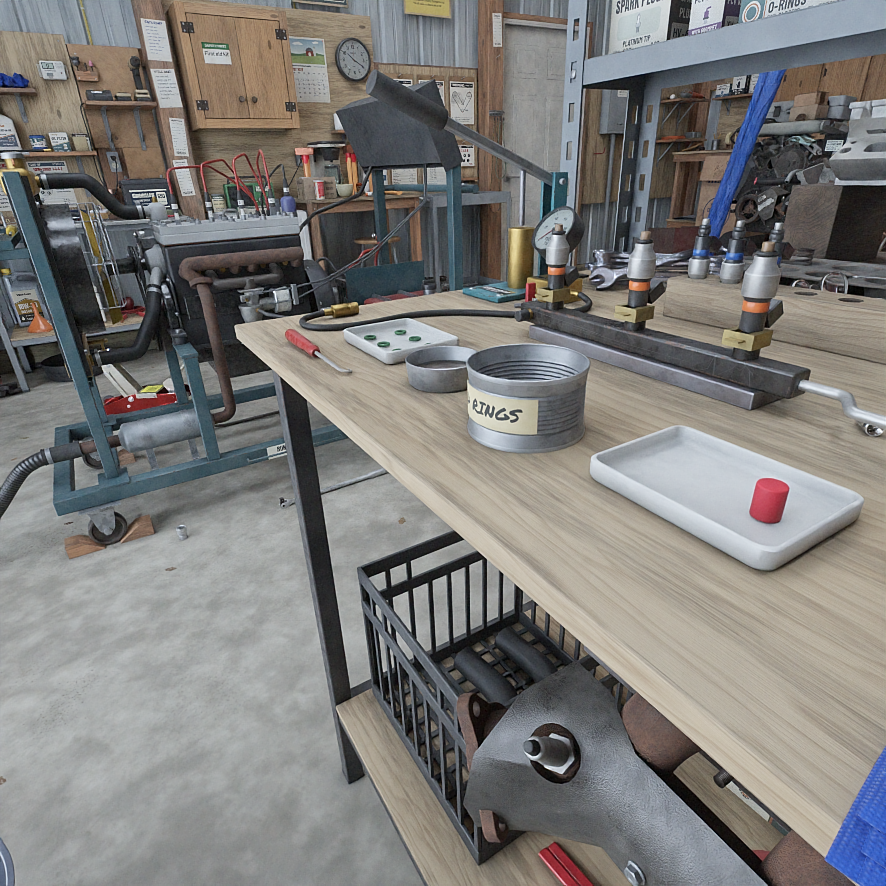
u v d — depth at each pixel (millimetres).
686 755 360
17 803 1070
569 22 794
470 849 757
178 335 1809
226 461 1910
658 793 344
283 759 1132
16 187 1420
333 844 985
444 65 4246
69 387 3227
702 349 451
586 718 380
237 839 998
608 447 377
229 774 1107
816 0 579
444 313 724
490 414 373
